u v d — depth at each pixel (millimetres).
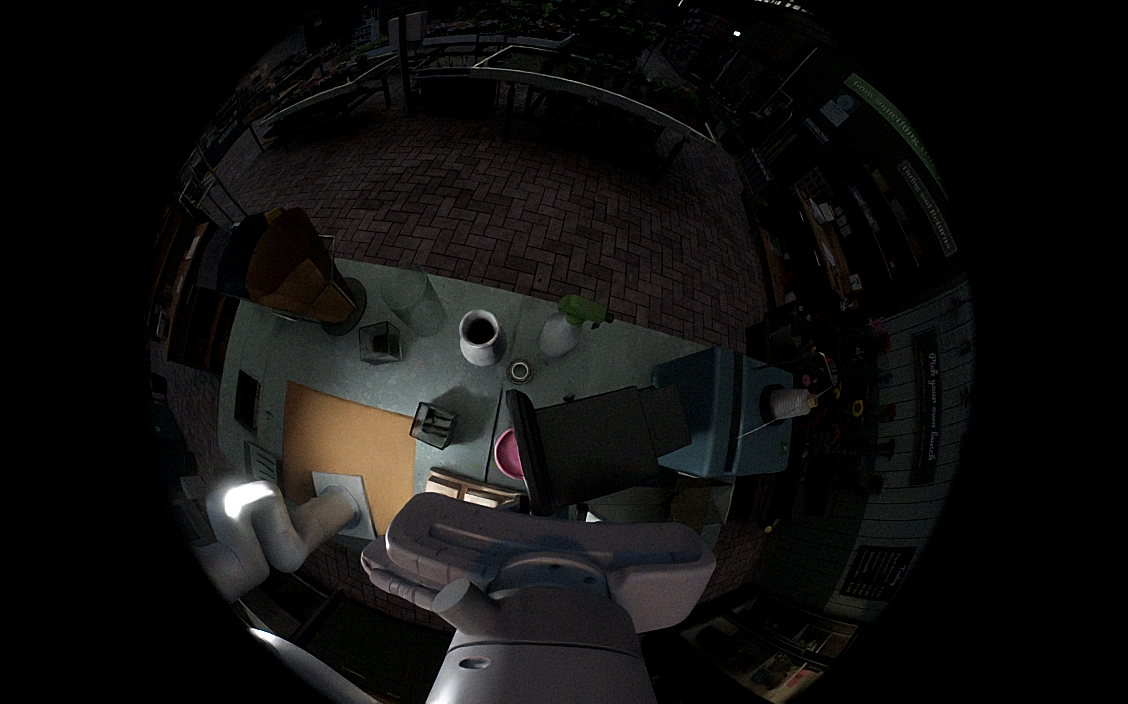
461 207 1656
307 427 450
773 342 1716
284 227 286
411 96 1559
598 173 2014
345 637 412
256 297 243
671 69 4280
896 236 638
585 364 650
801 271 2018
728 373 445
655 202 2082
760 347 1785
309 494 405
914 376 541
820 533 1047
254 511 137
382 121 1712
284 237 302
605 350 669
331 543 948
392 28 606
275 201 1259
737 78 2292
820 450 1197
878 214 803
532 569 93
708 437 416
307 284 317
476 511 145
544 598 63
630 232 1915
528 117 1626
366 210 1492
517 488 551
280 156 1318
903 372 678
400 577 78
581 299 415
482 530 125
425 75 1280
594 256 1786
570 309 423
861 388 1048
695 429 458
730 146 2808
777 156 2137
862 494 796
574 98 1798
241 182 1059
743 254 2254
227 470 632
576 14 2175
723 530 1557
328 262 378
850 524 773
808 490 1275
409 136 1722
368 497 459
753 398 450
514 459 558
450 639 867
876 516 530
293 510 250
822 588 632
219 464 635
